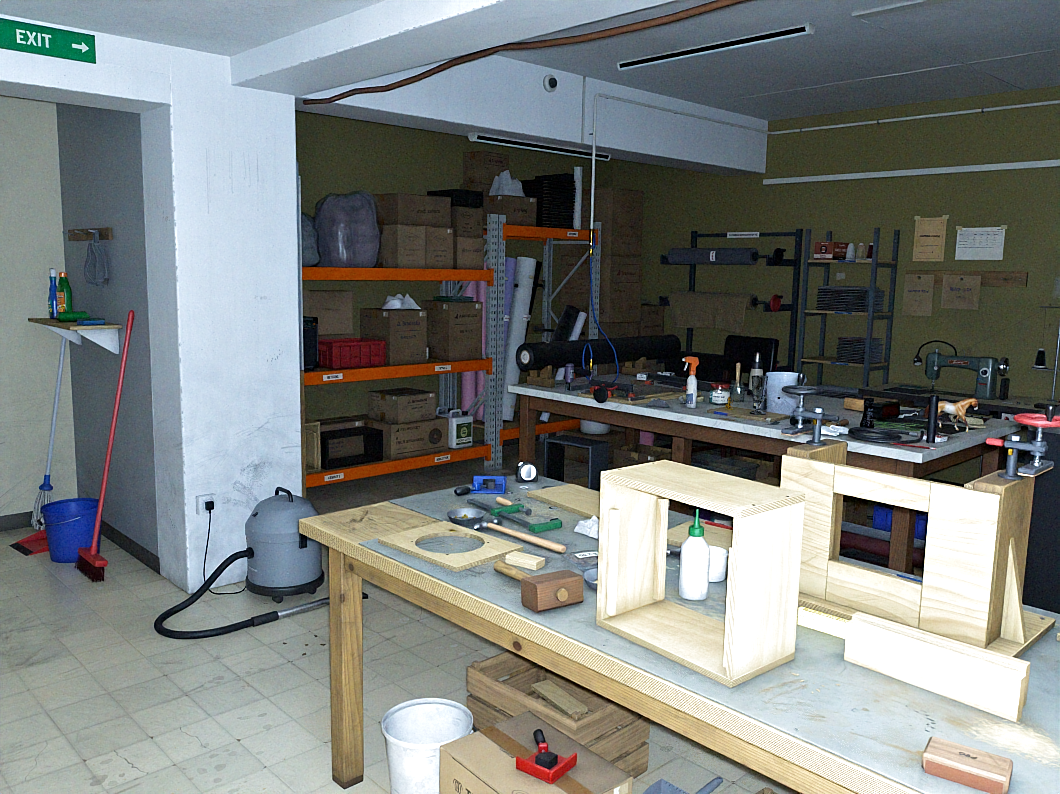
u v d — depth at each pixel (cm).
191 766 264.1
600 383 463.3
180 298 381.2
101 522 451.8
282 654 340.8
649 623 174.6
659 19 259.1
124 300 428.1
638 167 777.4
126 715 292.9
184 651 341.7
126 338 418.4
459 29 287.7
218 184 387.0
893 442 354.1
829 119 644.4
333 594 248.4
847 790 137.4
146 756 268.9
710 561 201.5
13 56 327.9
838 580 185.4
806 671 158.2
